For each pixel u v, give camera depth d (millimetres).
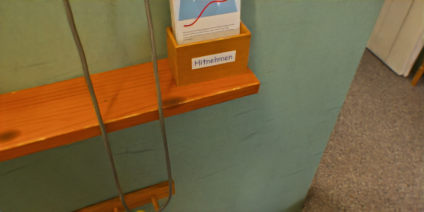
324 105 881
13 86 518
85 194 749
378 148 1642
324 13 666
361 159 1593
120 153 706
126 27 525
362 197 1447
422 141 1679
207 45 497
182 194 901
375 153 1620
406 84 1994
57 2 462
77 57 527
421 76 2051
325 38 714
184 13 489
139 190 807
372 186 1487
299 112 858
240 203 1064
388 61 2088
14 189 659
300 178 1111
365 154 1614
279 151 947
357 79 2020
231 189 984
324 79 807
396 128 1739
